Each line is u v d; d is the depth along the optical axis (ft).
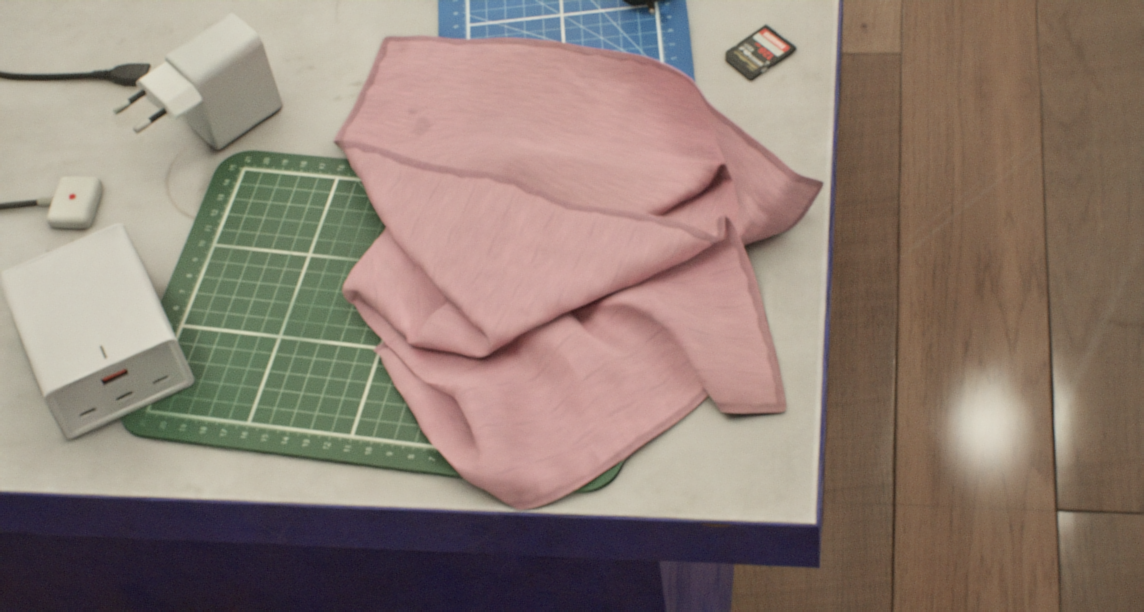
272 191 3.294
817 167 3.209
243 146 3.376
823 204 3.162
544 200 3.118
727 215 3.159
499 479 2.872
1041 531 5.741
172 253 3.251
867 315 6.263
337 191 3.278
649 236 3.059
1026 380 6.054
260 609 3.868
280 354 3.091
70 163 3.397
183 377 3.054
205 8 3.588
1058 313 6.187
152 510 2.994
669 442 2.928
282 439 2.995
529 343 3.015
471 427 2.887
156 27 3.573
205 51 3.263
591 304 3.055
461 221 3.107
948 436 5.966
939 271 6.334
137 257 3.085
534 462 2.898
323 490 2.944
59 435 3.058
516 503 2.881
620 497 2.881
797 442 2.903
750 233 3.082
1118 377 6.023
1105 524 5.735
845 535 5.805
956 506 5.821
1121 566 5.649
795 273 3.087
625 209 3.103
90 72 3.501
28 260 3.277
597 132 3.298
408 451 2.957
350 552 3.643
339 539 3.001
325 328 3.111
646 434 2.925
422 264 3.081
